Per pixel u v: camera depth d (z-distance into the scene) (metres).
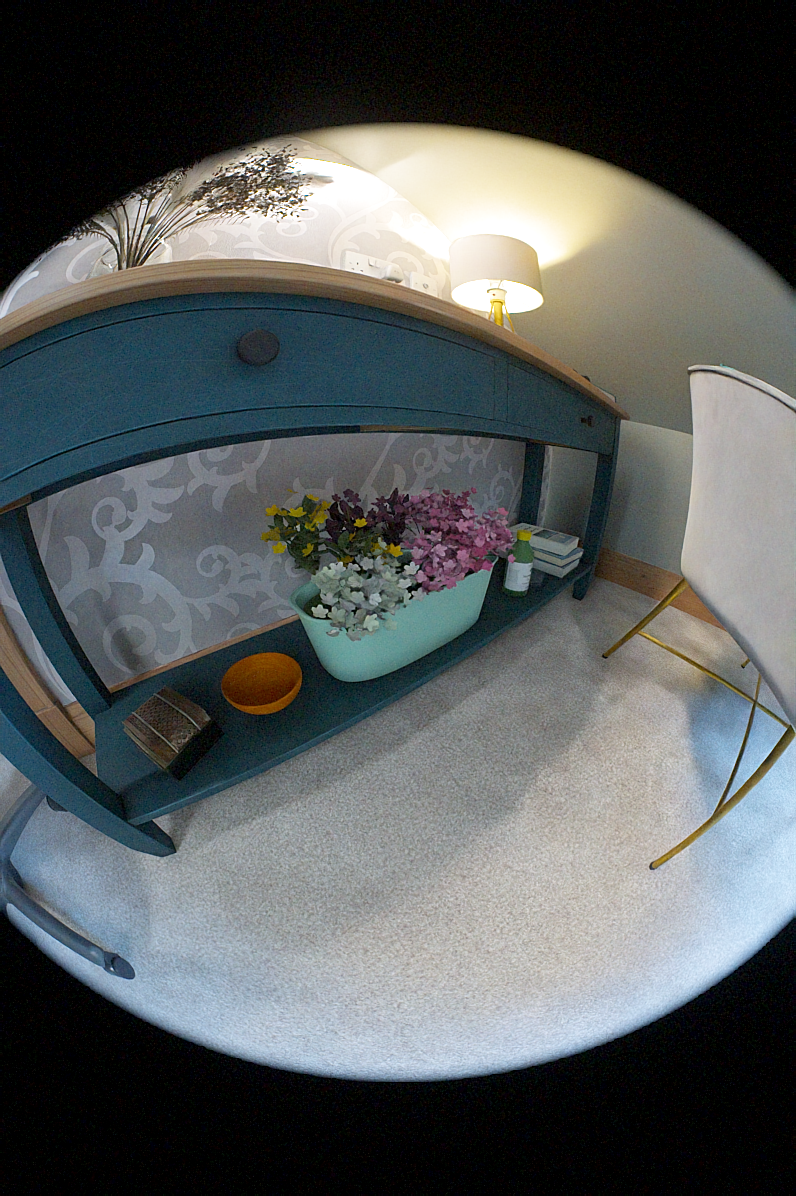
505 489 1.028
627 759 0.458
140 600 0.455
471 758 0.510
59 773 0.154
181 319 0.115
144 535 0.421
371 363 0.228
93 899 0.137
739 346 0.236
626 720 0.544
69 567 0.338
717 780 0.345
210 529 0.500
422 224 0.340
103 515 0.356
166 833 0.312
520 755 0.507
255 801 0.418
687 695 0.572
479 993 0.126
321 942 0.212
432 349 0.256
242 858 0.320
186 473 0.428
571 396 0.466
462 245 0.329
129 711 0.390
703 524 0.316
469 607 0.572
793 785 0.213
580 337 0.610
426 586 0.468
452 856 0.347
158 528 0.434
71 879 0.145
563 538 0.865
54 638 0.290
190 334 0.127
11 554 0.205
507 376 0.343
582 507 1.151
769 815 0.200
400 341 0.231
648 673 0.664
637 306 0.368
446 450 0.782
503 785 0.455
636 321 0.423
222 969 0.127
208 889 0.255
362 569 0.418
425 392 0.279
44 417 0.085
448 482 0.838
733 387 0.160
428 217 0.323
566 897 0.253
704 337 0.307
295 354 0.186
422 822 0.403
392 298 0.180
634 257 0.207
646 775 0.415
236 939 0.188
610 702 0.597
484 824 0.392
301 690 0.471
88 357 0.085
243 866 0.308
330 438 0.572
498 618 0.653
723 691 0.553
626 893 0.225
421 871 0.326
